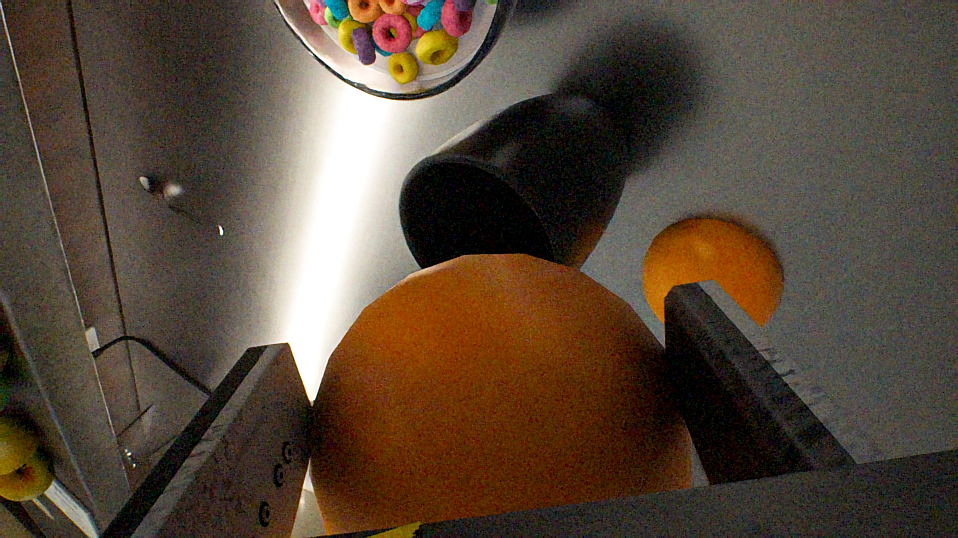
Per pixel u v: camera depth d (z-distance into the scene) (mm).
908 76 240
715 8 264
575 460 92
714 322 93
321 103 428
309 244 533
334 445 102
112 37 523
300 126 454
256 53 436
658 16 278
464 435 92
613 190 285
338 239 506
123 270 806
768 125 279
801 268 307
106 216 739
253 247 588
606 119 299
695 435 100
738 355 83
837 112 261
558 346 98
